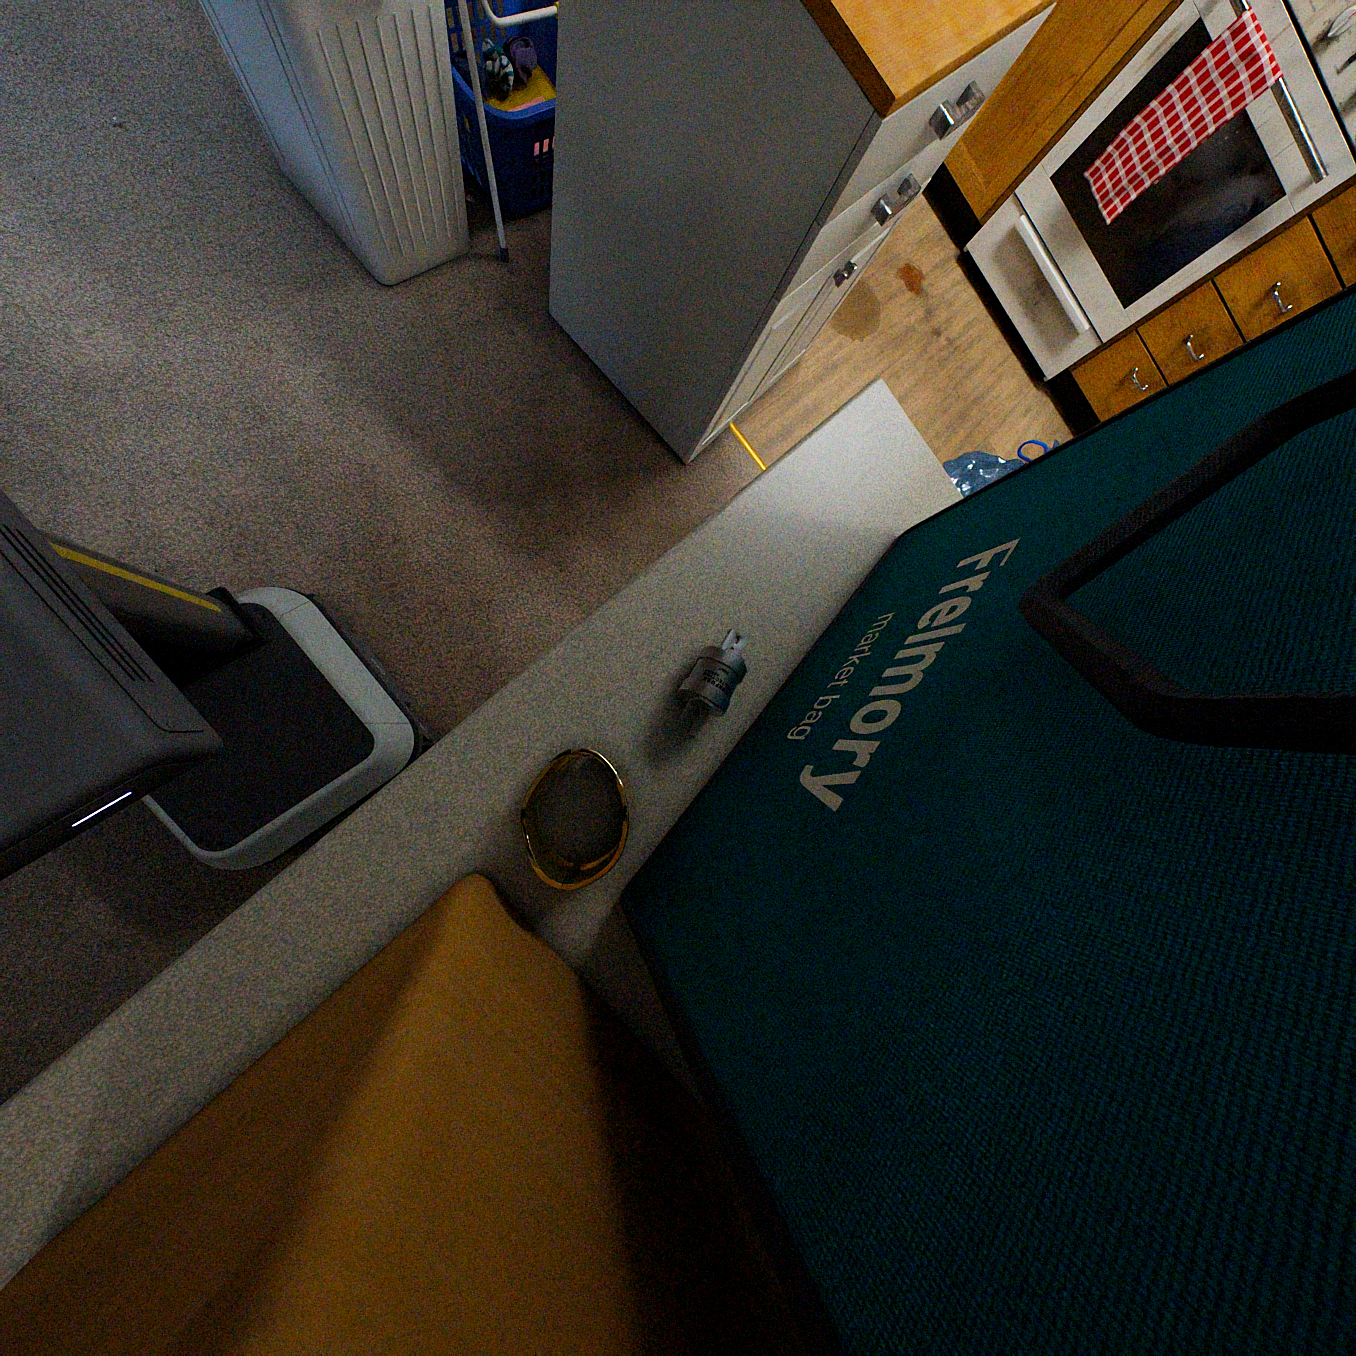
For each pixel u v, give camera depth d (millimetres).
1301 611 75
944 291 1774
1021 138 1515
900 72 544
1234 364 143
